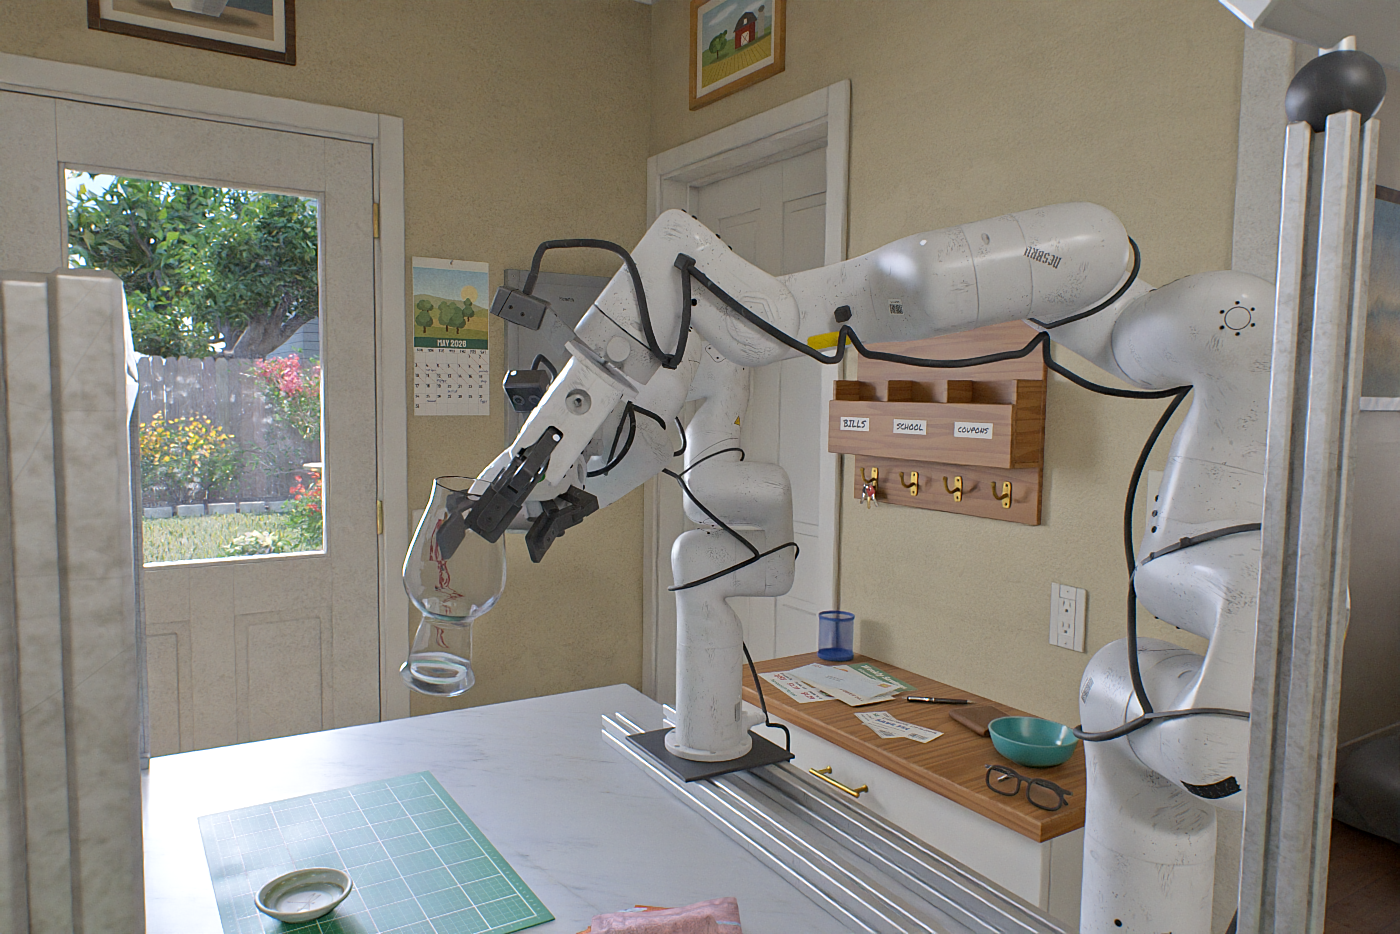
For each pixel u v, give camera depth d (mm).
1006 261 723
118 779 117
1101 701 751
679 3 2764
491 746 1478
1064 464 1723
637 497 2999
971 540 1911
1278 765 330
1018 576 1817
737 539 1317
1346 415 316
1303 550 317
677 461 2975
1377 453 3485
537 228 2753
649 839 1178
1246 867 336
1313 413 313
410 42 2523
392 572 2587
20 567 114
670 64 2817
